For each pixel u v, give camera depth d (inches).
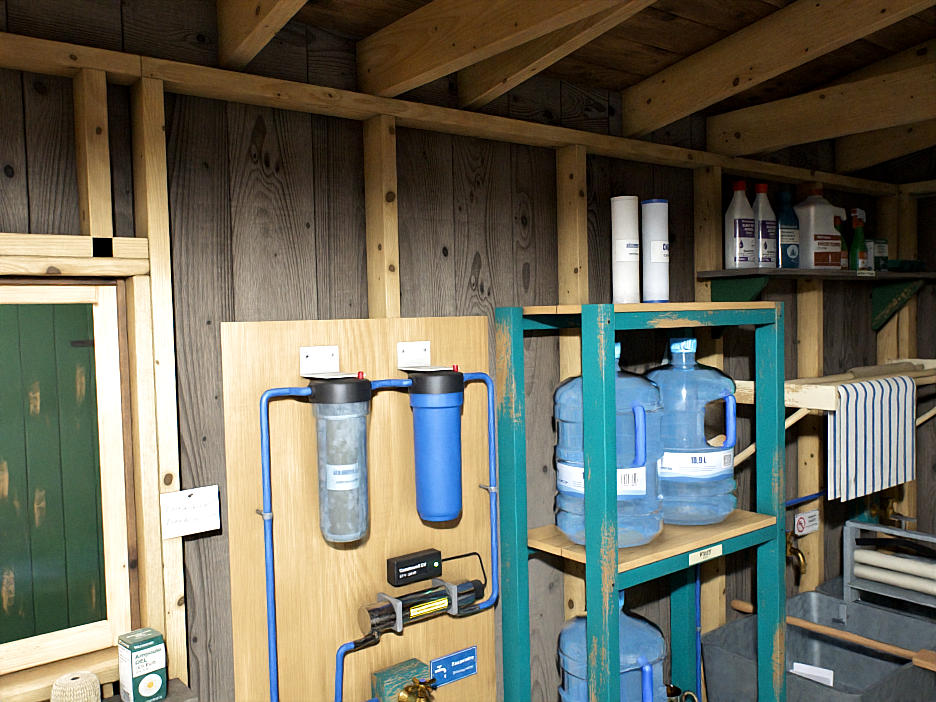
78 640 59.45
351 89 72.99
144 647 56.51
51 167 58.23
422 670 72.45
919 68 84.17
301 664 67.68
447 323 76.16
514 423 78.03
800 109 94.53
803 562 101.67
